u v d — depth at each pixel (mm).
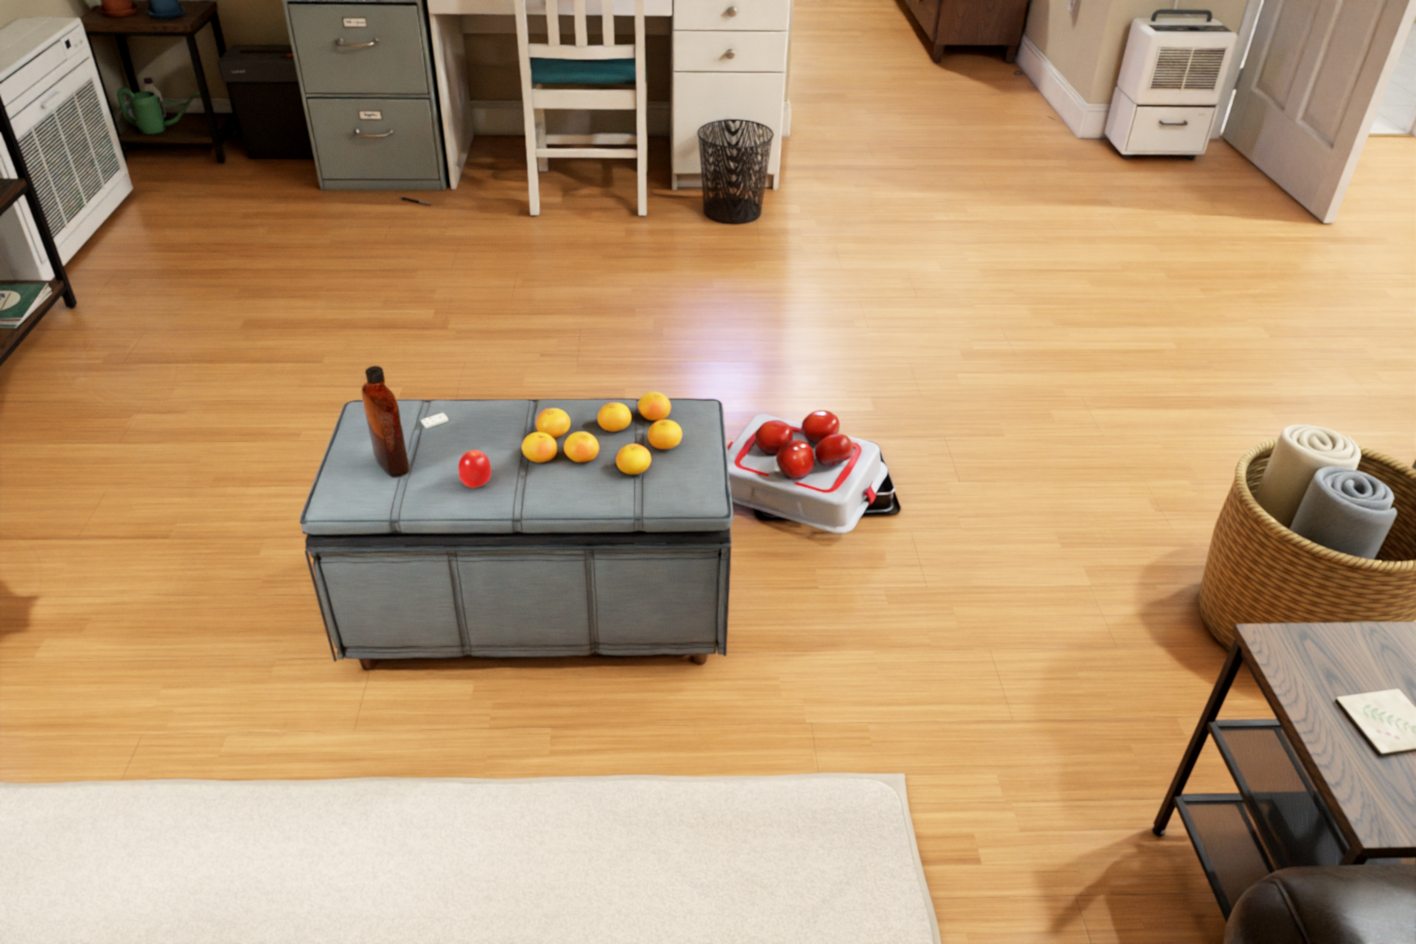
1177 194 4260
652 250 3803
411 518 2018
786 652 2342
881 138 4659
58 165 3548
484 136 4593
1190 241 3938
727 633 2213
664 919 1852
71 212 3620
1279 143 4318
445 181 4159
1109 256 3832
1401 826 1425
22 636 2336
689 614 2180
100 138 3818
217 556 2543
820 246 3851
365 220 3945
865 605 2457
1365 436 3008
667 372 3195
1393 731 1538
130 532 2603
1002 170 4413
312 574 2074
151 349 3240
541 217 3992
